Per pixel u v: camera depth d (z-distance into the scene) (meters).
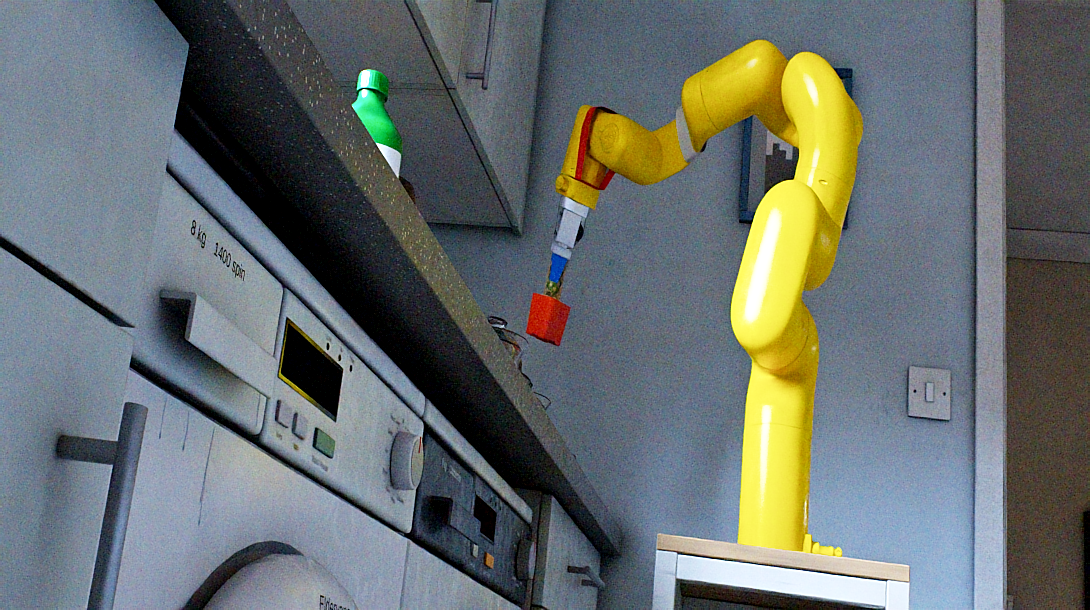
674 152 1.877
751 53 1.693
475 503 1.412
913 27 2.491
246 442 0.805
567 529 1.918
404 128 2.151
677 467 2.349
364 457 1.027
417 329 1.108
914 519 2.231
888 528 2.237
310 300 0.900
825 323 2.364
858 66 2.494
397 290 1.010
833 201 1.550
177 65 0.637
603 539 2.157
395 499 1.116
